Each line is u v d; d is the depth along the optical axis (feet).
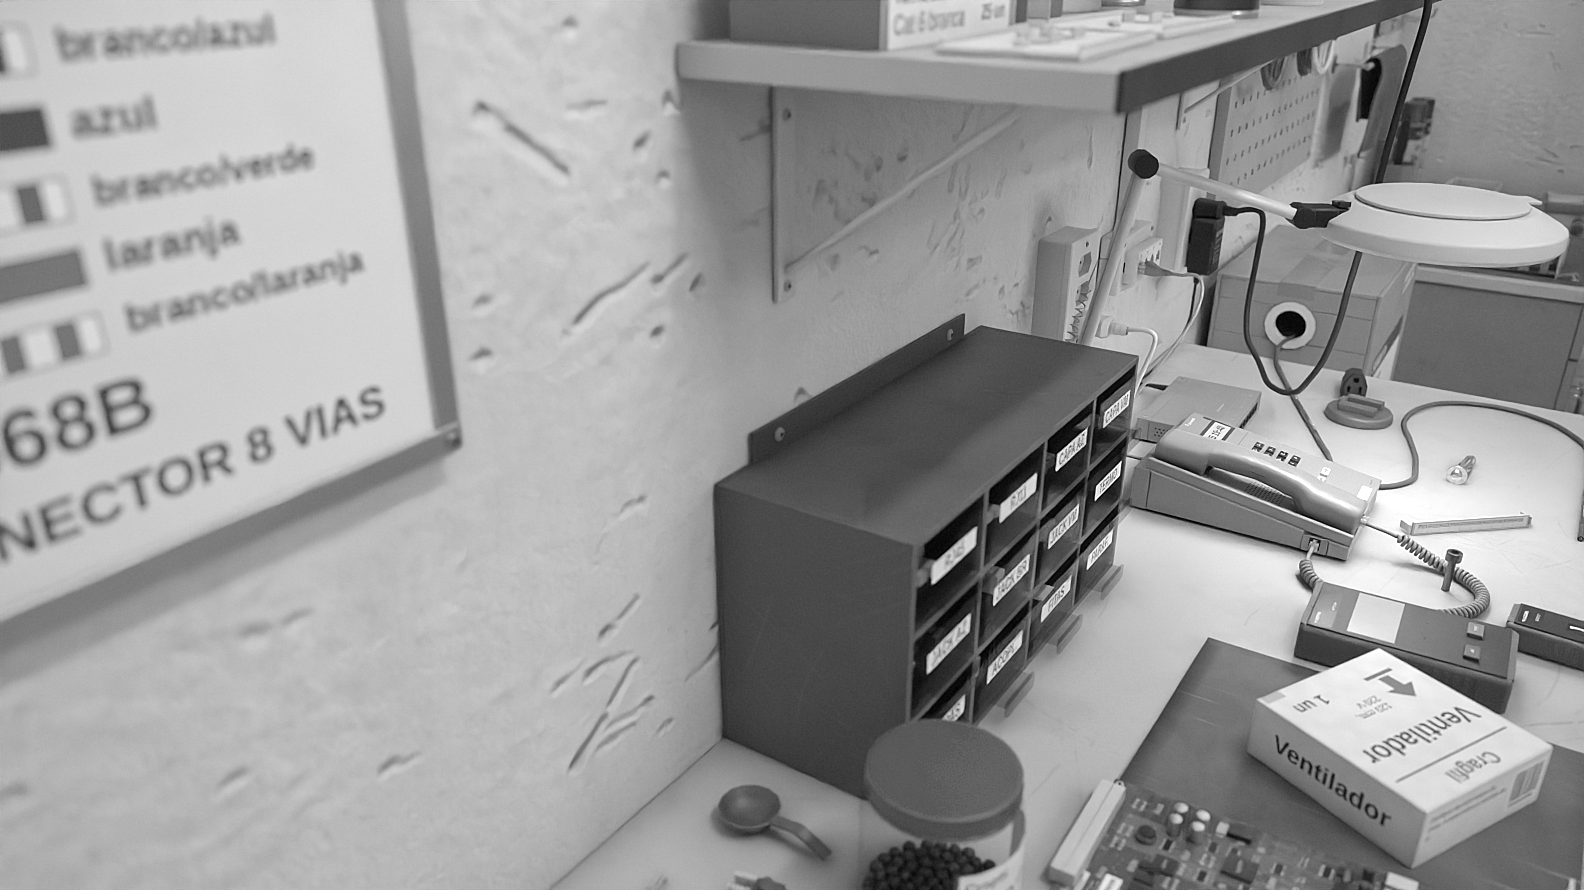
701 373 2.381
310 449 1.603
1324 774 2.527
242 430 1.511
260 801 1.712
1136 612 3.282
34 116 1.227
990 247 3.436
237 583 1.598
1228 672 3.007
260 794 1.709
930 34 2.036
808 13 1.968
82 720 1.459
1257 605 3.315
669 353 2.278
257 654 1.651
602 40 1.938
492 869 2.187
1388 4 3.339
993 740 2.235
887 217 2.879
